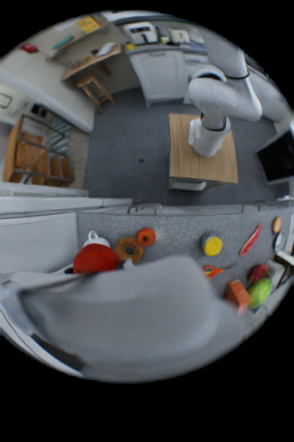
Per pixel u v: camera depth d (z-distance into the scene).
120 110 1.439
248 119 0.145
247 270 0.225
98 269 0.107
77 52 0.523
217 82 0.120
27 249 0.252
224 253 0.284
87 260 0.112
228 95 0.124
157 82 0.821
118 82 1.246
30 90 0.508
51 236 0.355
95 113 1.596
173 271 0.054
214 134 0.299
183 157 0.511
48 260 0.321
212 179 0.460
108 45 0.435
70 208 0.464
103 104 1.553
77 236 0.490
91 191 1.552
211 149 0.406
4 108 0.854
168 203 1.217
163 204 1.235
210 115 0.218
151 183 1.284
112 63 0.844
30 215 0.291
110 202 0.814
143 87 0.922
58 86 0.803
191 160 0.497
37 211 0.312
